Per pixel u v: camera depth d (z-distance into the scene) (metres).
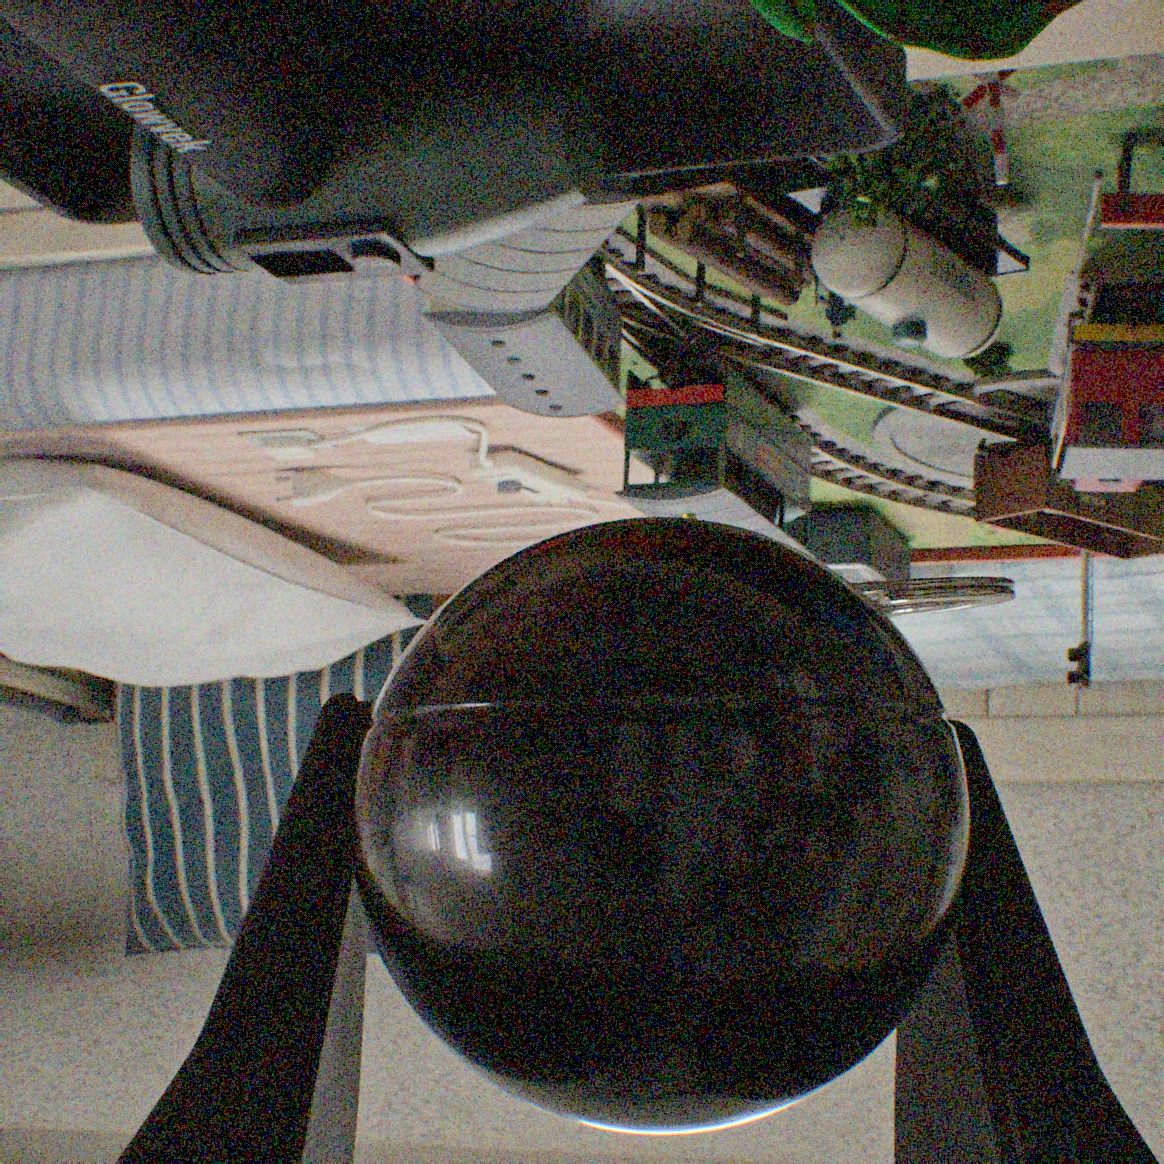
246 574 2.464
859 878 0.138
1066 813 2.781
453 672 0.142
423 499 2.459
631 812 0.135
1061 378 1.422
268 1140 0.140
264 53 0.674
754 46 0.719
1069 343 1.361
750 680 0.138
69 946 3.189
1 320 2.304
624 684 0.137
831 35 0.654
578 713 0.137
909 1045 0.168
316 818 0.157
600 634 0.139
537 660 0.139
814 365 1.425
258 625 2.546
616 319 1.244
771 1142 2.821
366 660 2.902
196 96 0.661
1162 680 2.728
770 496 1.481
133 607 2.378
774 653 0.139
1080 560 1.983
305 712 2.914
